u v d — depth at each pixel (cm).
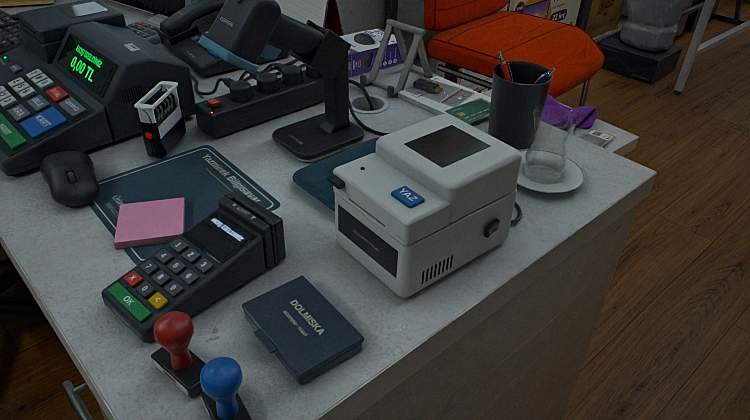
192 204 75.0
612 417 137.4
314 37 77.3
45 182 78.0
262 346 56.9
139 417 50.2
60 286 62.5
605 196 79.4
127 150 85.2
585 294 90.7
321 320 57.3
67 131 80.1
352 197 61.7
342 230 66.1
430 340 58.8
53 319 58.8
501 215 66.2
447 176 58.9
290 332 56.0
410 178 61.8
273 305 58.7
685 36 349.8
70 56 90.6
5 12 124.7
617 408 139.4
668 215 202.9
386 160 64.3
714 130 254.6
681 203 209.0
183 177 79.9
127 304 57.0
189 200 75.7
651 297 170.1
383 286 64.1
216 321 59.3
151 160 83.2
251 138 89.0
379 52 104.8
